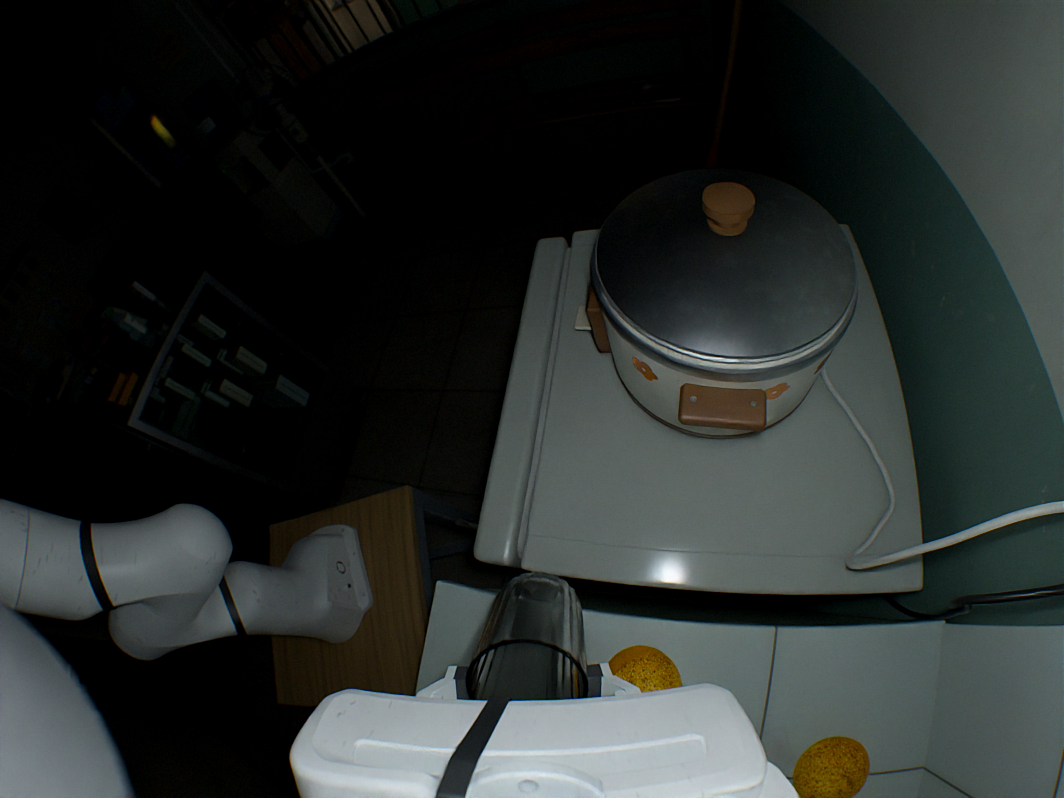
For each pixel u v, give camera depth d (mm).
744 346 262
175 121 1890
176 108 1792
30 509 218
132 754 776
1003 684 129
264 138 1946
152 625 319
